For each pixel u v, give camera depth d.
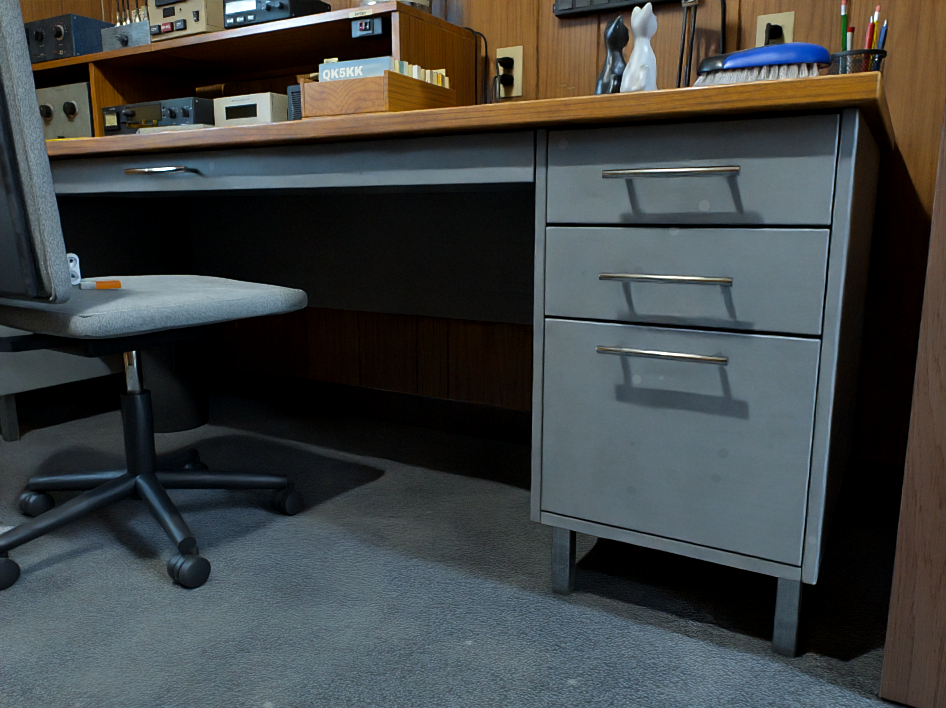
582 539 1.370
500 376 1.936
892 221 1.438
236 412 2.252
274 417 2.196
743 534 0.967
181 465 1.547
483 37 1.739
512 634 1.059
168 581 1.212
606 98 0.930
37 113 0.973
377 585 1.199
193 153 1.373
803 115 0.857
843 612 1.119
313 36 1.690
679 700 0.915
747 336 0.926
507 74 1.763
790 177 0.873
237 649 1.022
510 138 1.046
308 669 0.977
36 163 0.978
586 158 0.995
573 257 1.026
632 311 0.996
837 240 0.860
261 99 1.695
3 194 0.974
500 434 1.958
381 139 1.159
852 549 1.330
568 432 1.072
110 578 1.222
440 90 1.280
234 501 1.551
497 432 1.962
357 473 1.720
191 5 1.765
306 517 1.469
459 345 1.986
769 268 0.900
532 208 1.738
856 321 1.194
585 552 1.317
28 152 0.973
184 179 1.396
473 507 1.520
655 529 1.027
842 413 1.090
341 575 1.232
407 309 1.965
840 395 1.010
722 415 0.957
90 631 1.066
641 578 1.223
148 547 1.336
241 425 2.112
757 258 0.905
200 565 1.189
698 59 1.570
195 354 2.040
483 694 0.926
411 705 0.906
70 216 2.020
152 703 0.909
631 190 0.971
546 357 1.071
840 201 0.852
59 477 1.434
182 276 1.467
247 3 1.684
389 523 1.441
